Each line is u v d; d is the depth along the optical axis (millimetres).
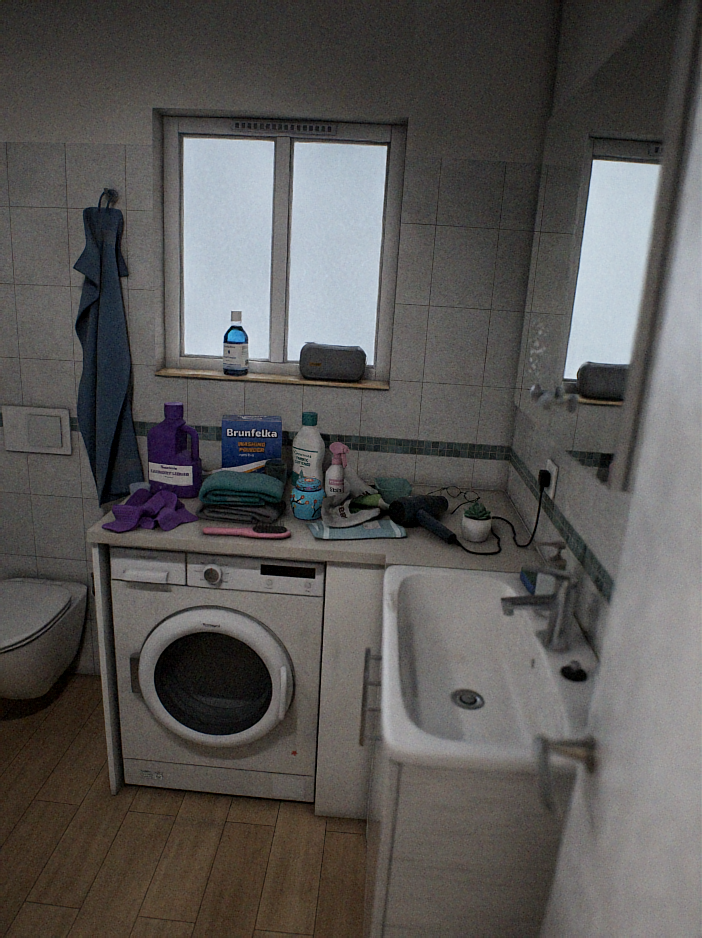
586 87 1028
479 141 1937
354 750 1851
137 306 2132
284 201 2115
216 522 1798
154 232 2073
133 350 2173
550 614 1238
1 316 2165
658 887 461
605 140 922
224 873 1709
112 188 2032
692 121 706
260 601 1771
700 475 489
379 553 1656
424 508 1841
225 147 2106
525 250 2017
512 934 1047
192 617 1755
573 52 1679
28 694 2139
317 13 1863
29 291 2136
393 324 2196
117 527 1696
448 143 1944
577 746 723
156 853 1755
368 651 1334
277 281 2187
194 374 2167
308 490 1833
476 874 1014
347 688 1794
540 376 1230
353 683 1788
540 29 1842
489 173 1961
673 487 553
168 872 1699
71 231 2075
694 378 528
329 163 2103
